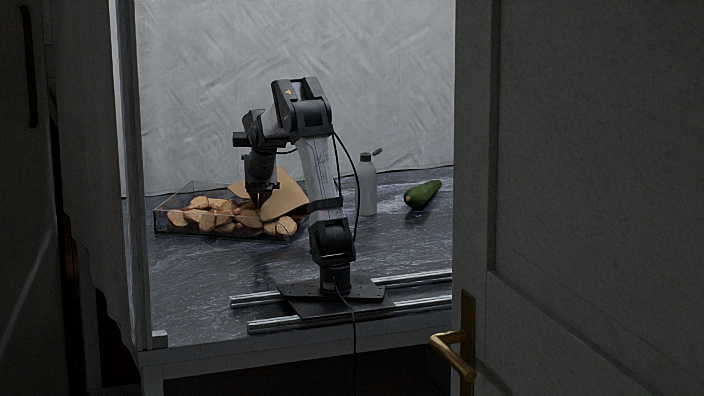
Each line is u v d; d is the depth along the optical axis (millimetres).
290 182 3478
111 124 2643
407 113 3880
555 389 1731
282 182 3482
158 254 3278
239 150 3760
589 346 1642
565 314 1711
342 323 2874
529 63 1715
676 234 1448
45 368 3775
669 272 1468
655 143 1467
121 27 2564
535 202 1741
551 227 1708
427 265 3192
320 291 2927
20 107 3564
